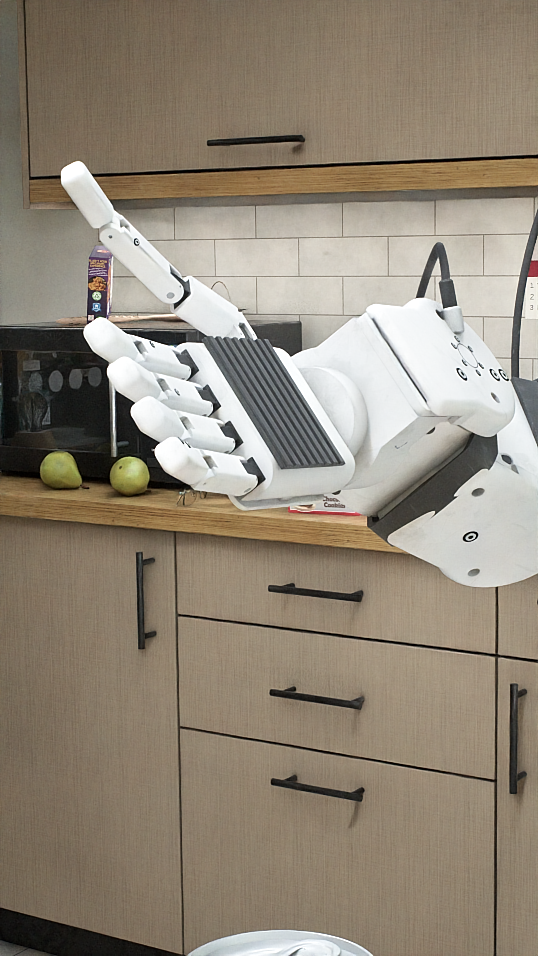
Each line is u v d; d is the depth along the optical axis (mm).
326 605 2783
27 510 3076
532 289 3132
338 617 2773
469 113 2900
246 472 755
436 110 2933
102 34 3296
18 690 3173
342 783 2807
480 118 2890
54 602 3099
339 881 2834
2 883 3255
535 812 2622
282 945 674
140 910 3076
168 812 3014
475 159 2974
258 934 683
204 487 726
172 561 2942
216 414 781
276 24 3084
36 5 3375
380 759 2762
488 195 3173
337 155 3048
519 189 3138
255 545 2844
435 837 2724
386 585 2717
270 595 2840
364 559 2733
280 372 820
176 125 3228
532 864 2635
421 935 2760
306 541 2760
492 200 3155
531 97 2836
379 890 2793
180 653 2957
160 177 3263
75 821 3135
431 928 2748
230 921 2968
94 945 3241
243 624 2880
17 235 3800
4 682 3190
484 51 2872
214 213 3492
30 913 3225
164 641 2973
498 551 946
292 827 2873
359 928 2824
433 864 2732
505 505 915
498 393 903
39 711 3151
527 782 2623
